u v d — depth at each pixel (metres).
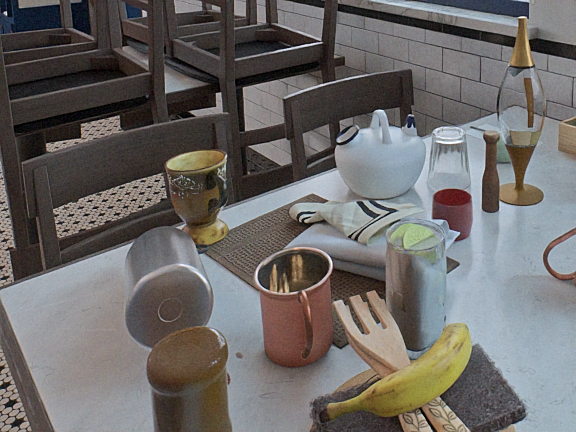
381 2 2.033
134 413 0.646
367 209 0.951
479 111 1.807
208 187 0.943
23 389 0.681
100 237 1.241
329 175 1.211
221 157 1.001
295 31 2.128
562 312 0.801
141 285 0.665
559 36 1.571
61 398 0.667
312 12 2.409
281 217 1.044
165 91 1.768
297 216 1.008
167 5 1.987
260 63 1.835
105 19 2.011
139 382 0.688
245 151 2.307
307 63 1.971
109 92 1.555
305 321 0.645
